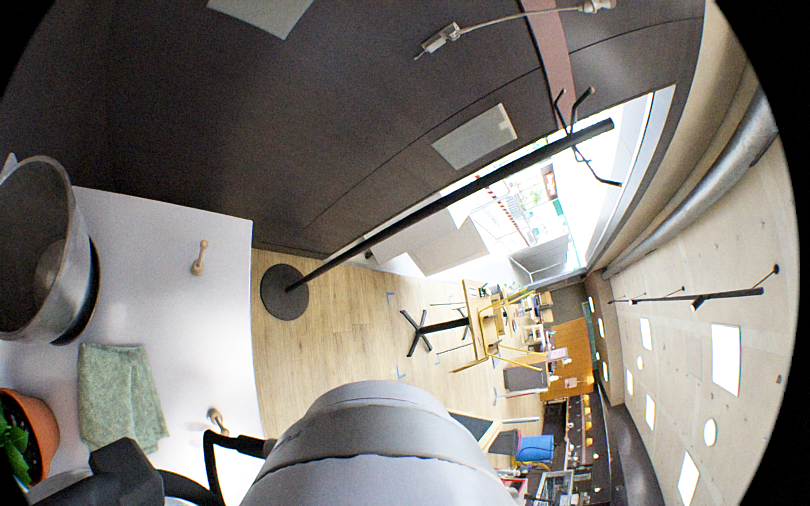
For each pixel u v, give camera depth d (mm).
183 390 248
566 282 7091
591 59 386
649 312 2577
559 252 7937
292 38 382
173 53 276
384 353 1973
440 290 2995
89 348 133
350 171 920
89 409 105
